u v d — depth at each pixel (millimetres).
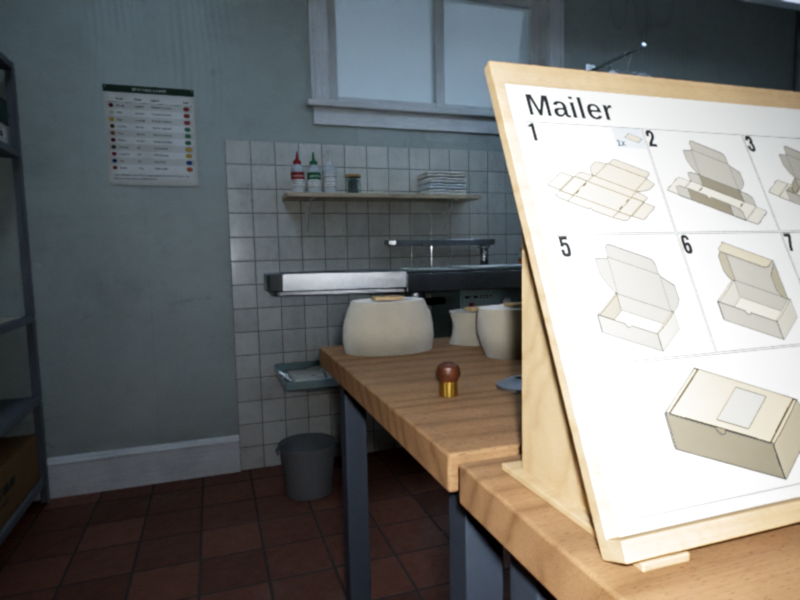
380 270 2340
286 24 2553
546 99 398
